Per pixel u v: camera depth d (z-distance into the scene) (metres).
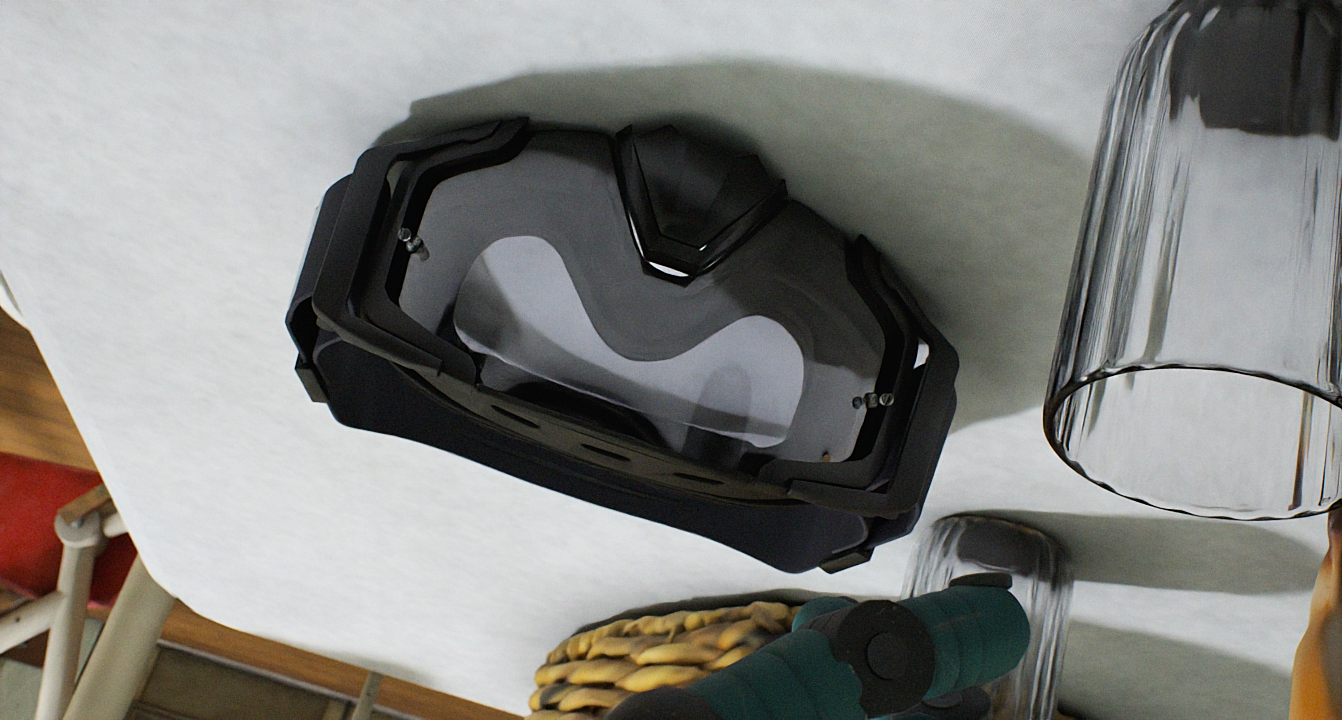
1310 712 0.426
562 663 0.864
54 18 0.475
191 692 4.057
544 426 0.421
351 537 0.841
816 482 0.430
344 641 1.036
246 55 0.465
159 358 0.690
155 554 0.972
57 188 0.573
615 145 0.458
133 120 0.516
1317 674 0.428
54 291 0.656
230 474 0.801
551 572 0.805
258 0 0.440
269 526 0.861
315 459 0.749
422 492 0.750
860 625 0.229
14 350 2.521
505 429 0.448
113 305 0.653
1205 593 0.619
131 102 0.506
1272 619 0.624
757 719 0.219
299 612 1.002
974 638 0.237
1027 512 0.596
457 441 0.581
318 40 0.450
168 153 0.529
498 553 0.800
